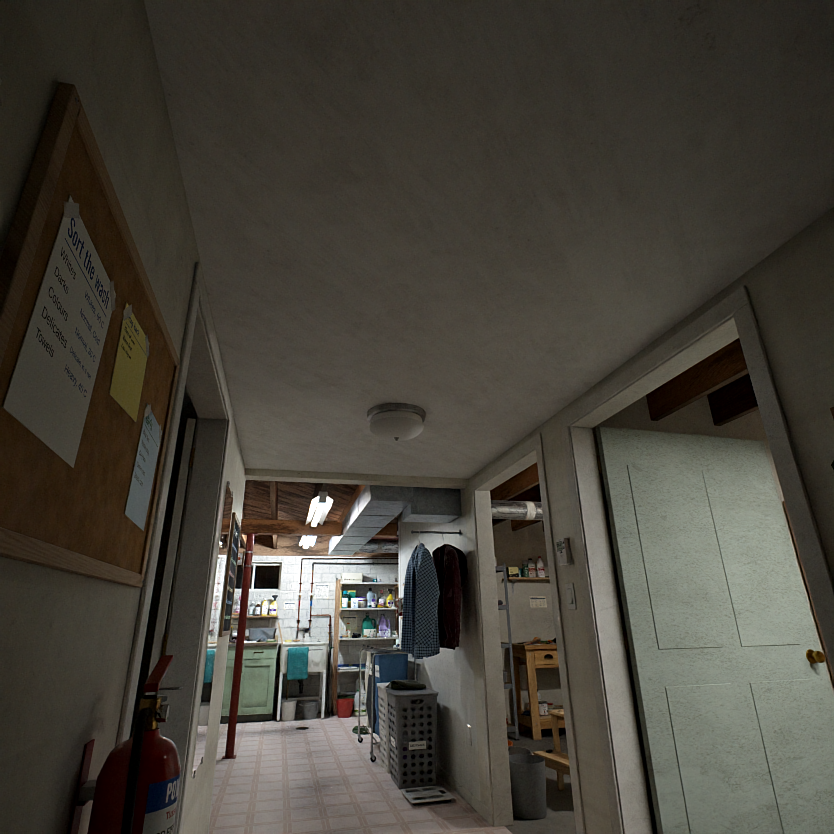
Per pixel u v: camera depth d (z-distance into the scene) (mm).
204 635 2068
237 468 3002
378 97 1036
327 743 5129
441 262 1519
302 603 7299
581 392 2414
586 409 2368
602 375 2246
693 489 2520
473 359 2091
